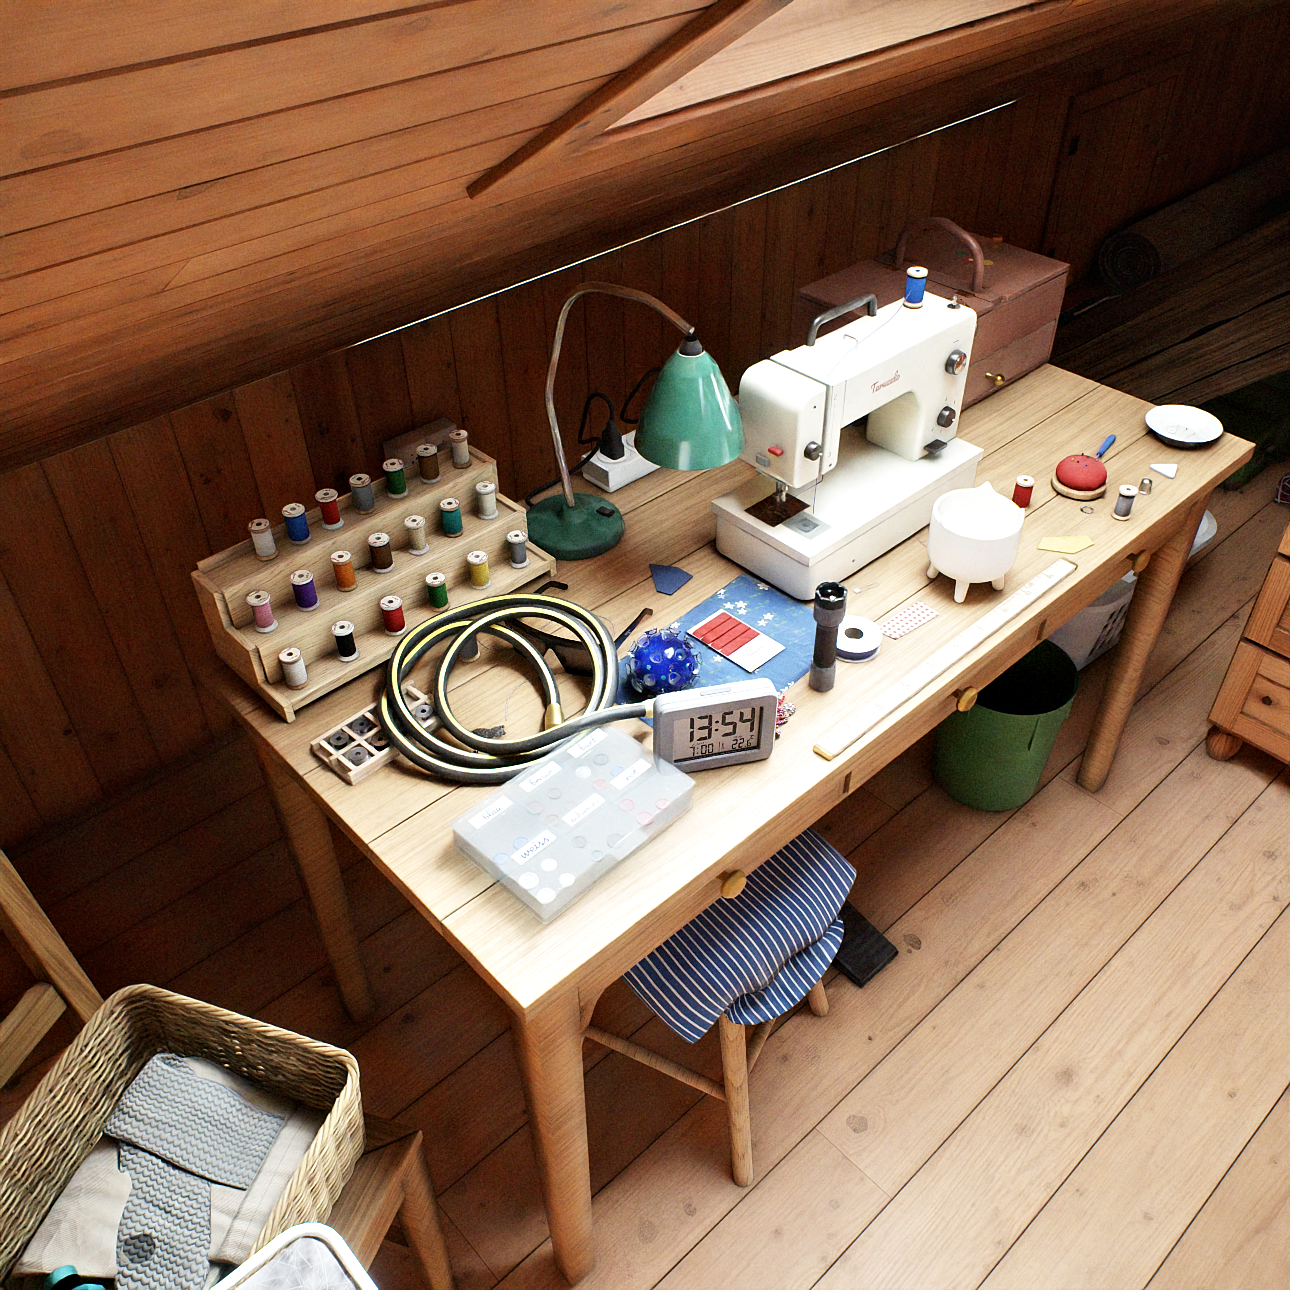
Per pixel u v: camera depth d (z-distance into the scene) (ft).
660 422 4.341
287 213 2.621
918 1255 5.266
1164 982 6.315
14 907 3.889
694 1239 5.330
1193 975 6.346
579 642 4.469
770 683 4.045
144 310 3.078
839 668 4.583
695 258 8.784
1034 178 11.523
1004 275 6.017
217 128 1.804
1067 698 6.966
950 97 7.156
